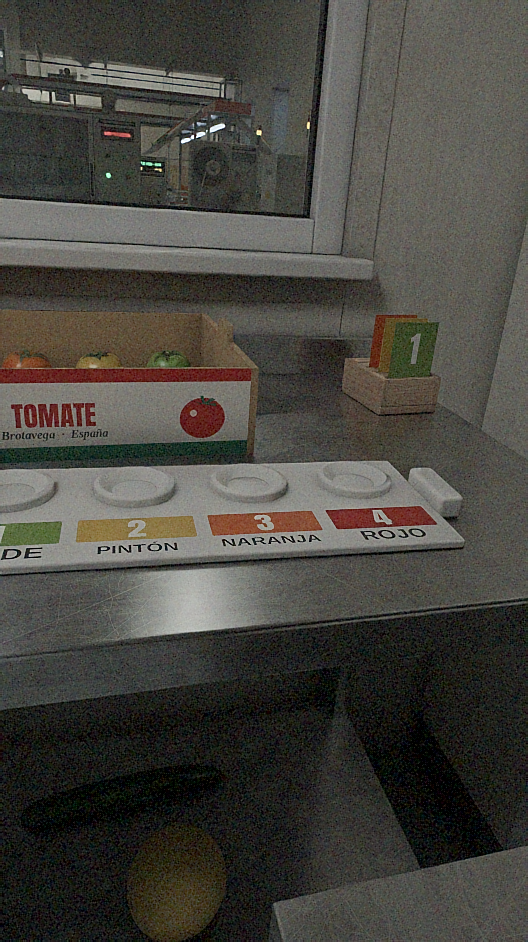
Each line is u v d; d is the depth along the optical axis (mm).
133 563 464
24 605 417
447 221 979
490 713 1163
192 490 575
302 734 1224
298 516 542
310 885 957
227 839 1015
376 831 1046
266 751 1181
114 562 461
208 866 852
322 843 1020
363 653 448
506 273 1041
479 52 891
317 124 926
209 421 660
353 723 1389
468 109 919
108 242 893
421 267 999
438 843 1248
